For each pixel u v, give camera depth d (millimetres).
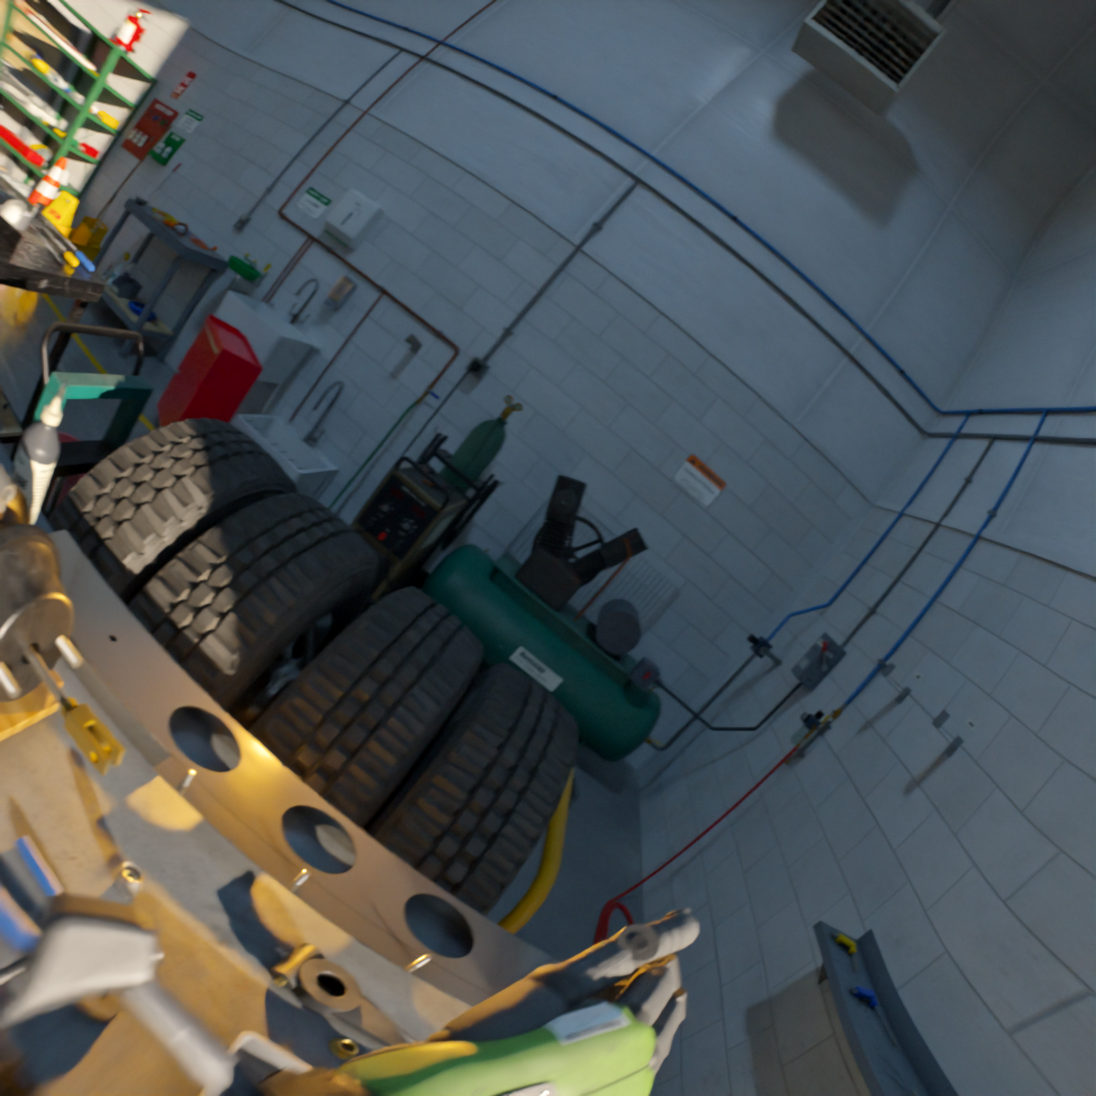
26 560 484
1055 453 2191
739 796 3012
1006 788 1417
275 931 626
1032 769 1350
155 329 4006
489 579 3689
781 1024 1428
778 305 3903
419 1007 655
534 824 1176
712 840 2900
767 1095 1212
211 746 829
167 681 798
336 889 713
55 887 419
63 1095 345
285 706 1094
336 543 1394
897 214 3674
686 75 3691
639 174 3868
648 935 200
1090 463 1857
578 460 4193
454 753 1191
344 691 1143
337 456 4362
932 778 1848
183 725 817
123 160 4200
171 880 571
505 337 4109
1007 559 2228
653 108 3771
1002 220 3514
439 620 1466
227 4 3881
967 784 1635
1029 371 2807
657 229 3917
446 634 1402
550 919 2403
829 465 4017
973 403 3419
